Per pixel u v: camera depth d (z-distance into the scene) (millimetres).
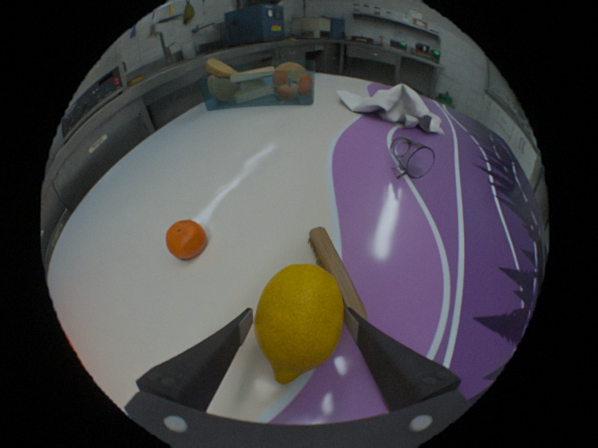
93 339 142
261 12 779
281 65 554
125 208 291
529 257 188
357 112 487
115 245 241
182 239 205
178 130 470
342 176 314
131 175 355
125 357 142
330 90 622
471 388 100
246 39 984
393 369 58
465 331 154
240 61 832
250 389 142
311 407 131
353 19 1682
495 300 166
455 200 279
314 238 209
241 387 143
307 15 1793
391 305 188
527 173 732
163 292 200
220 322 183
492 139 491
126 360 140
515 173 359
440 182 307
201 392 52
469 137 454
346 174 317
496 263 200
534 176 631
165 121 687
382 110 451
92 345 135
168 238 206
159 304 191
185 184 317
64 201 329
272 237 246
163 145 423
